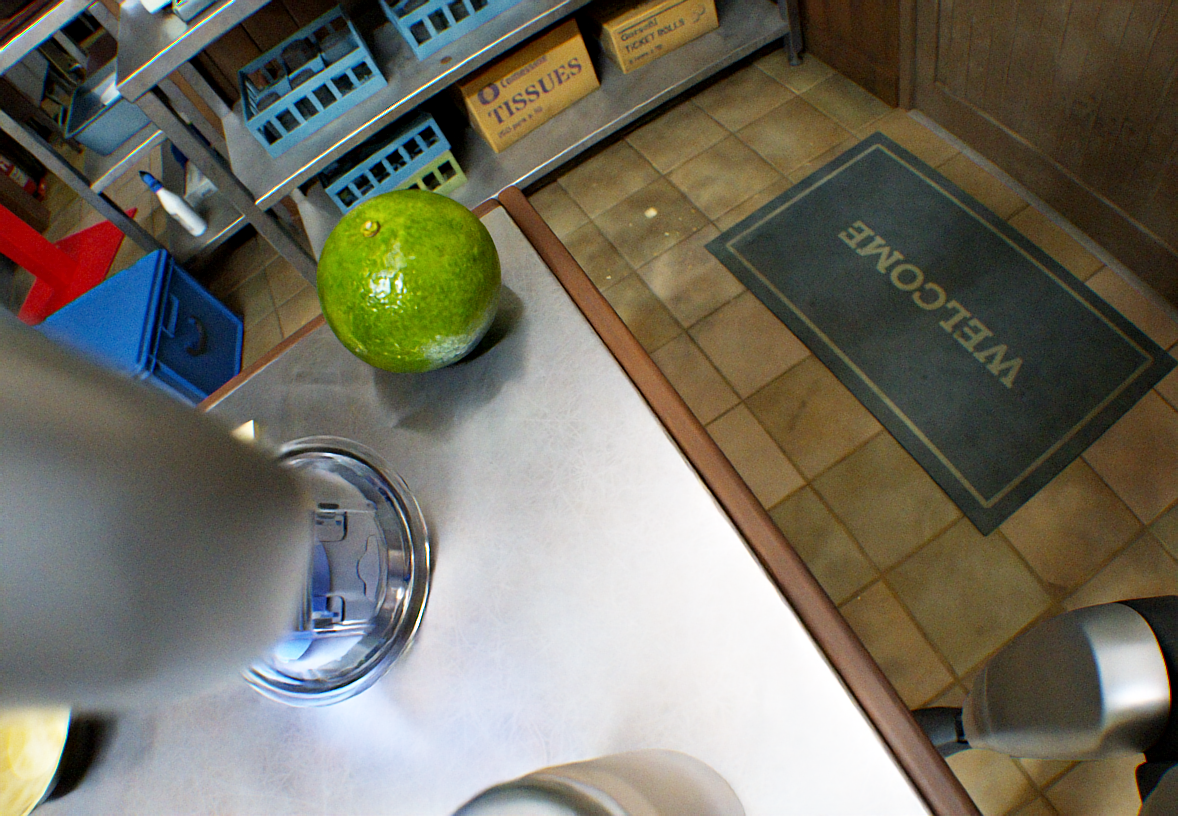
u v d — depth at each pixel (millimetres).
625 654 225
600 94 1590
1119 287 1134
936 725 905
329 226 1684
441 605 253
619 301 1470
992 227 1268
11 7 1255
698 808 150
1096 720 344
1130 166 1008
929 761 183
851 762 189
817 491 1164
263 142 1284
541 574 246
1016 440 1081
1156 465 986
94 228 2475
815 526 1137
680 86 1534
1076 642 369
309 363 332
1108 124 1003
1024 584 985
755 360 1309
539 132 1591
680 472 248
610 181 1642
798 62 1629
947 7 1173
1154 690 327
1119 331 1095
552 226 1631
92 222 2537
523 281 311
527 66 1469
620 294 1478
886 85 1451
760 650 212
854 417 1198
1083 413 1059
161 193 1722
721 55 1531
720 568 228
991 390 1132
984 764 894
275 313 1822
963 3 1130
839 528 1123
